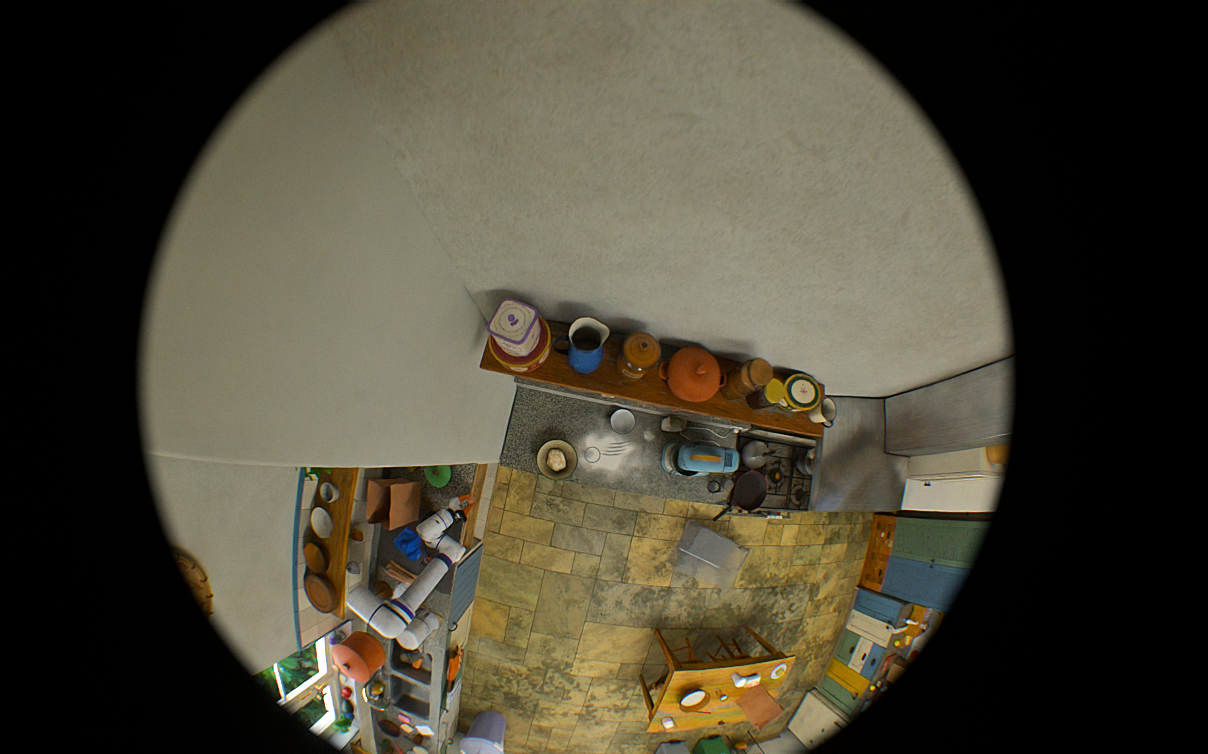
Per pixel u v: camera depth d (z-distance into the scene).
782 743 1.372
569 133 0.342
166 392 0.119
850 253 0.377
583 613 2.265
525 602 2.287
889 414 0.831
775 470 1.747
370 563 1.477
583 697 1.986
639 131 0.318
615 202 0.462
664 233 0.508
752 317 0.694
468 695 1.946
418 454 0.775
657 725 1.317
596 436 1.794
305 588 0.864
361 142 0.312
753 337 0.790
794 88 0.181
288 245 0.264
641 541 2.446
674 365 0.877
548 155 0.387
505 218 0.551
